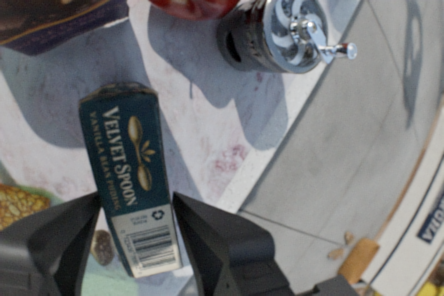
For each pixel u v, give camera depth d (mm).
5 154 131
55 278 73
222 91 198
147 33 155
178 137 194
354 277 1936
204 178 219
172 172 202
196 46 175
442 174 2758
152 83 169
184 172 207
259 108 221
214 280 96
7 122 127
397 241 2944
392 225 3131
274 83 220
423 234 2650
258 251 75
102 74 150
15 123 130
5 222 131
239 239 75
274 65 139
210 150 212
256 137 231
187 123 193
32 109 134
